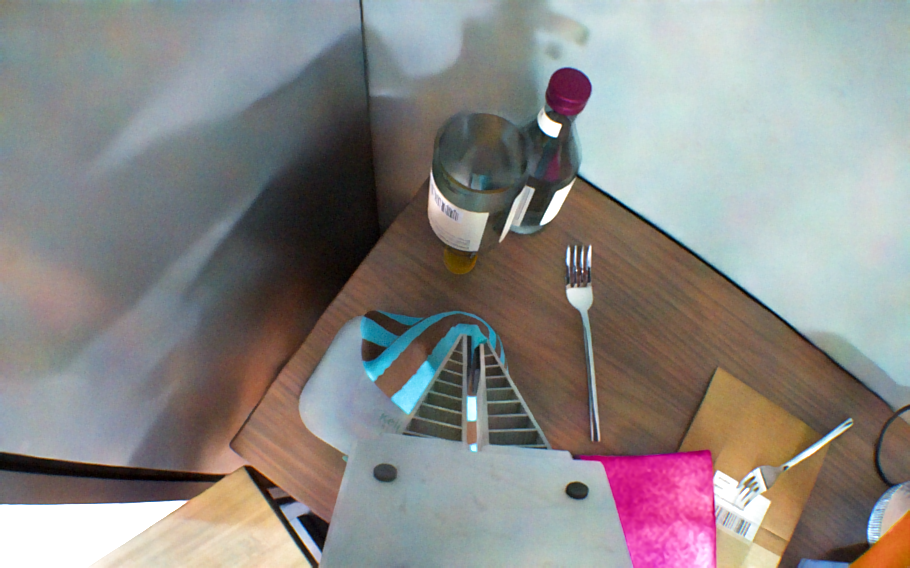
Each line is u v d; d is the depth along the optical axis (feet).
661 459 1.788
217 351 2.563
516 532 0.460
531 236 2.012
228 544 2.084
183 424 2.630
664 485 1.765
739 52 1.243
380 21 1.981
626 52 1.478
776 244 1.724
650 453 1.838
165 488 2.823
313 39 1.792
